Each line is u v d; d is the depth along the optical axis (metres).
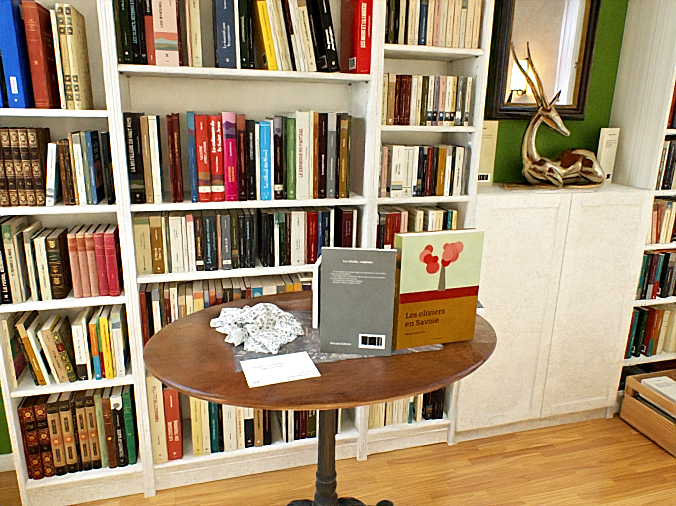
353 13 1.637
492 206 1.853
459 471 1.968
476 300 1.326
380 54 1.620
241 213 1.691
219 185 1.622
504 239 1.912
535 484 1.907
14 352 1.612
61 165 1.489
